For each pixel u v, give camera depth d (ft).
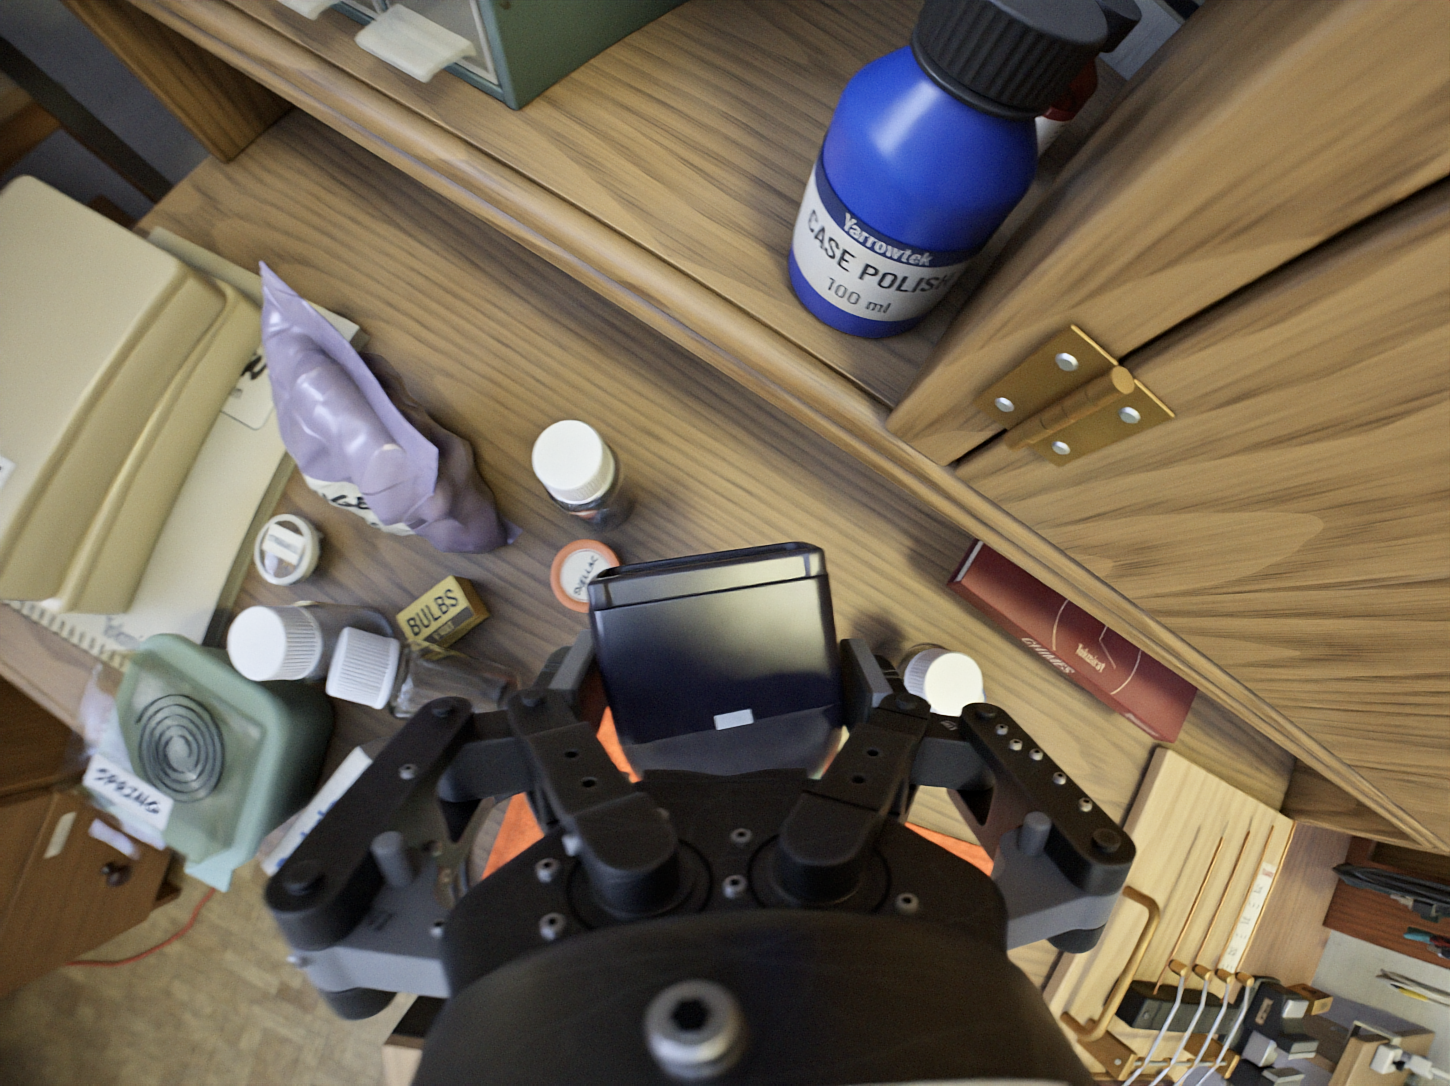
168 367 0.410
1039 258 0.288
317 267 0.651
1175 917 1.306
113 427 0.353
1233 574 0.452
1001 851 0.316
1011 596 1.009
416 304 0.755
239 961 1.435
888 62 0.281
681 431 0.984
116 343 0.324
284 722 0.481
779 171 0.491
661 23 0.439
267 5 0.232
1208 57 0.239
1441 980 2.428
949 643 1.180
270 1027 1.434
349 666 0.510
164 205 0.471
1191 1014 1.157
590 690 0.393
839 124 0.306
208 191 0.517
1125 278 0.252
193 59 0.370
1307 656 0.519
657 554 0.947
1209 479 0.358
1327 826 1.453
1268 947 1.670
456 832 0.256
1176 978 1.295
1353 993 2.852
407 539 0.739
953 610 1.191
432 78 0.327
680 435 0.983
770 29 0.497
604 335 0.928
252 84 0.485
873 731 0.353
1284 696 0.650
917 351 0.538
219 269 0.522
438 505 0.576
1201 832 1.367
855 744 0.335
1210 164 0.179
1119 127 0.378
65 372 0.286
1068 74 0.252
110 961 1.052
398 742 0.235
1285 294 0.212
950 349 0.392
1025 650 1.257
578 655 0.396
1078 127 0.694
